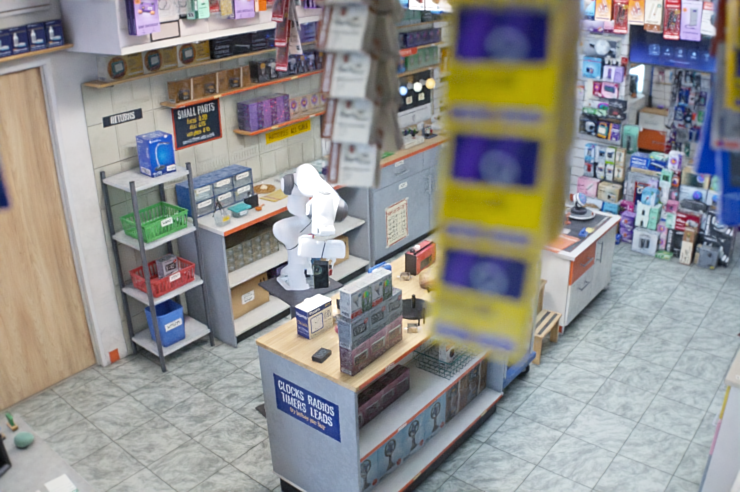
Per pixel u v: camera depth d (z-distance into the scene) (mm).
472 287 565
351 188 5627
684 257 5723
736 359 2896
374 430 3128
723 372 4243
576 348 4627
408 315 3270
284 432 3234
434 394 3367
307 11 4407
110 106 4165
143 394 4285
